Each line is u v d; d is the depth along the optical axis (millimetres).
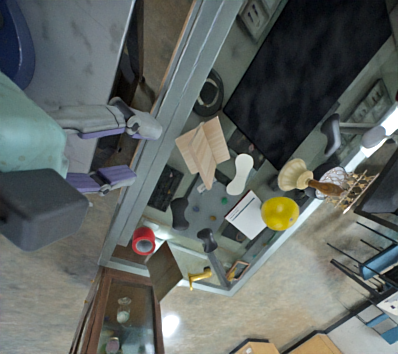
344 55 336
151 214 908
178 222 465
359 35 323
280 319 3345
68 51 292
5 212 58
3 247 1296
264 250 659
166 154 377
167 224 967
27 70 279
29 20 266
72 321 1952
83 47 294
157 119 337
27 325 1820
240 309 2731
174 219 460
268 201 436
